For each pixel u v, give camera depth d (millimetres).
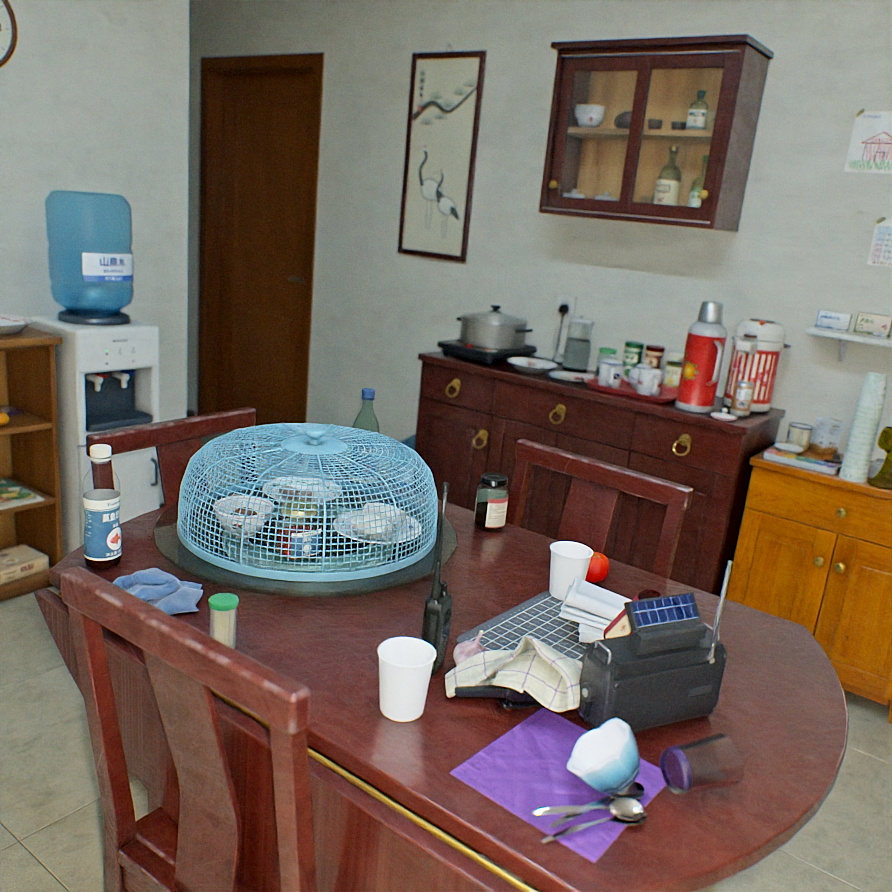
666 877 905
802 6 2764
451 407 3387
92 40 2915
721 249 3056
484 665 1219
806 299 2909
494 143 3555
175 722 1095
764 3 2832
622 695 1113
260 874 1168
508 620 1439
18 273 2905
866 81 2689
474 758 1070
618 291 3327
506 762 1069
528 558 1719
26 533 3050
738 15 2887
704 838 970
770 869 1981
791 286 2932
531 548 1773
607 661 1117
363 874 1030
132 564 1517
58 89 2863
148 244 3278
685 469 2826
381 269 4052
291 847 975
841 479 2578
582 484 1916
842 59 2720
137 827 1317
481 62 3506
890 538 2530
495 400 3250
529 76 3404
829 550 2644
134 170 3156
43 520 2954
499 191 3580
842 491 2590
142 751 1310
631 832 968
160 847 1281
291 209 4508
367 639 1337
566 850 930
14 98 2758
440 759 1063
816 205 2840
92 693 1170
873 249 2757
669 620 1149
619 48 2905
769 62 2853
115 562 1492
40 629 2706
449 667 1279
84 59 2909
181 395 3575
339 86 4018
